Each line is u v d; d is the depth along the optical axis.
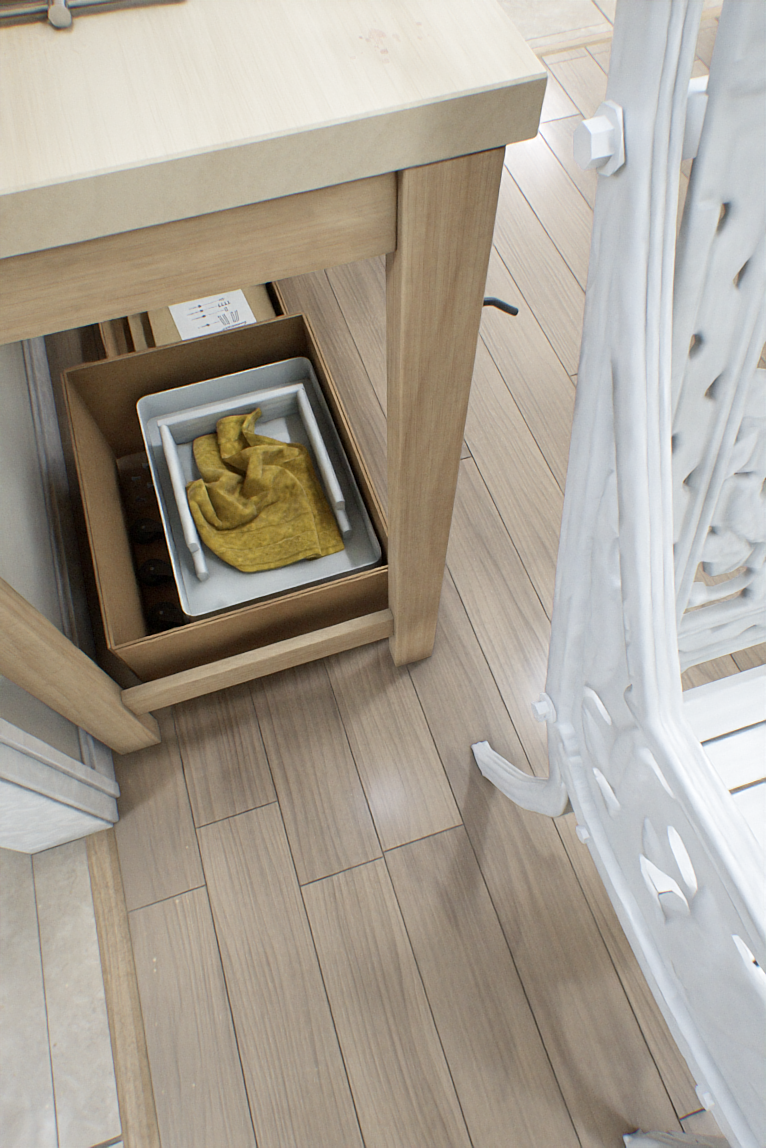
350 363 1.482
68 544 1.241
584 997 0.980
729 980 0.499
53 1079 0.950
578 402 0.449
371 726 1.147
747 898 0.426
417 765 1.119
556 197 1.697
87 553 1.294
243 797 1.102
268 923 1.025
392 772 1.115
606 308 0.386
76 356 1.501
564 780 0.695
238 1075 0.947
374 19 0.420
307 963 1.002
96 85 0.395
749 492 0.510
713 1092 0.562
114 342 1.457
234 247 0.438
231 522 1.138
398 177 0.432
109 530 1.134
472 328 0.549
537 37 1.982
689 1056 0.588
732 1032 0.513
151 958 1.008
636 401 0.386
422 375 0.578
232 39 0.413
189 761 1.127
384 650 1.204
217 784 1.111
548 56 1.942
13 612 0.699
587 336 0.414
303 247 0.453
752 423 0.470
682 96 0.313
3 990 0.995
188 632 0.971
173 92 0.392
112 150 0.371
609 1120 0.921
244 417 1.211
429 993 0.984
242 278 0.458
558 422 1.408
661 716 0.479
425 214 0.448
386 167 0.411
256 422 1.247
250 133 0.375
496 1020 0.969
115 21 0.422
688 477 0.493
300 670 1.190
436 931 1.017
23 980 0.999
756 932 0.426
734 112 0.326
